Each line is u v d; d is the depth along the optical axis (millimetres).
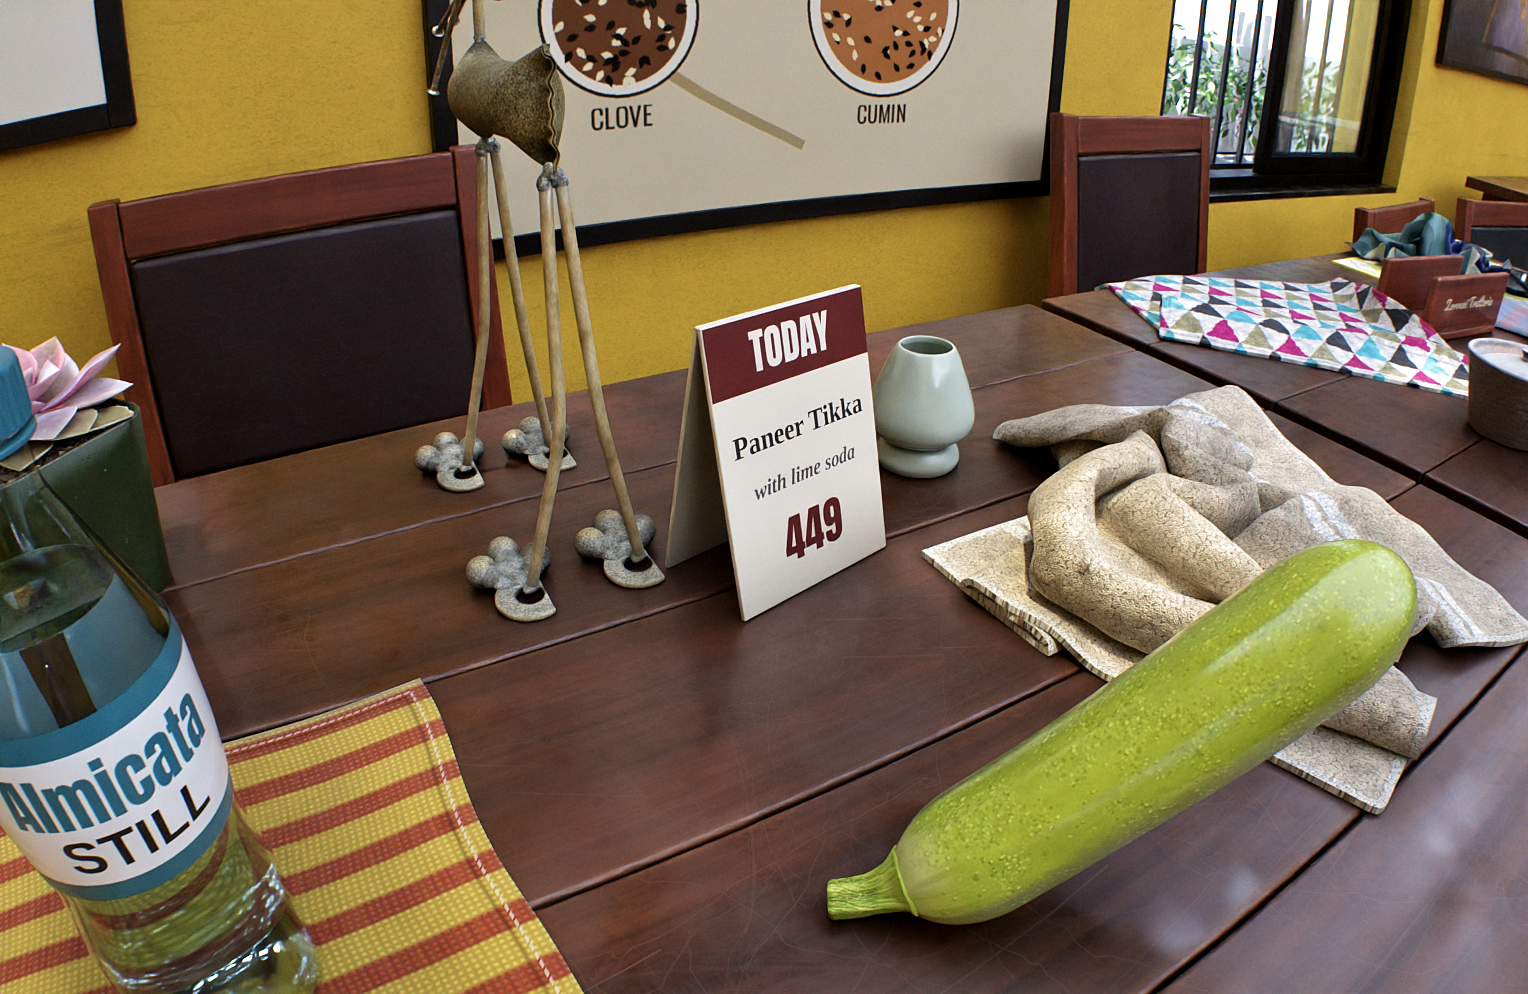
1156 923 295
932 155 1379
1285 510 458
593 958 283
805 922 299
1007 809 275
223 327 882
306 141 946
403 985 266
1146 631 402
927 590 472
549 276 397
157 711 188
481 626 436
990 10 1317
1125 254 1505
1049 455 606
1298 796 344
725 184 1226
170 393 874
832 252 1388
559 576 474
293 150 943
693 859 322
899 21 1248
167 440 894
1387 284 886
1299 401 704
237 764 343
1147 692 269
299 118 931
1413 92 2120
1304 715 251
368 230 925
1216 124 1991
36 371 391
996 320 840
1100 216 1443
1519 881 293
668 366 1326
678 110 1145
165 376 866
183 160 881
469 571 453
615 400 666
